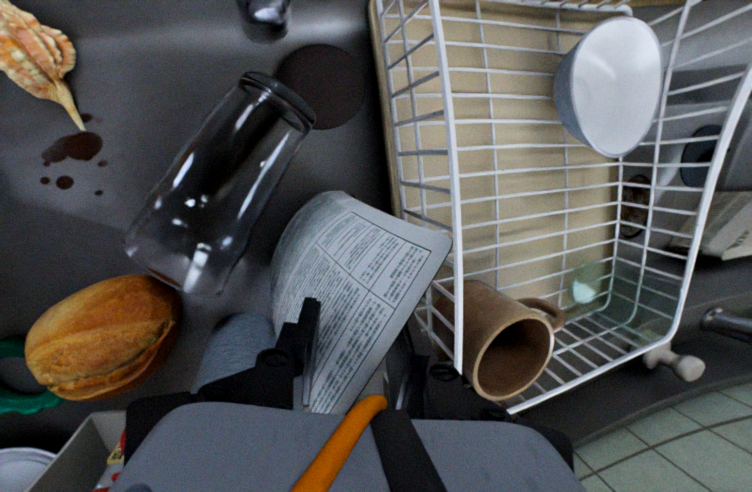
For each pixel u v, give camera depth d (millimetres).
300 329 118
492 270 322
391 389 133
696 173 630
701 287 546
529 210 338
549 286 373
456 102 289
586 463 349
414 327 129
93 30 211
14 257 241
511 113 303
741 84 225
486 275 347
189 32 228
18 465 268
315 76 257
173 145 252
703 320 499
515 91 298
